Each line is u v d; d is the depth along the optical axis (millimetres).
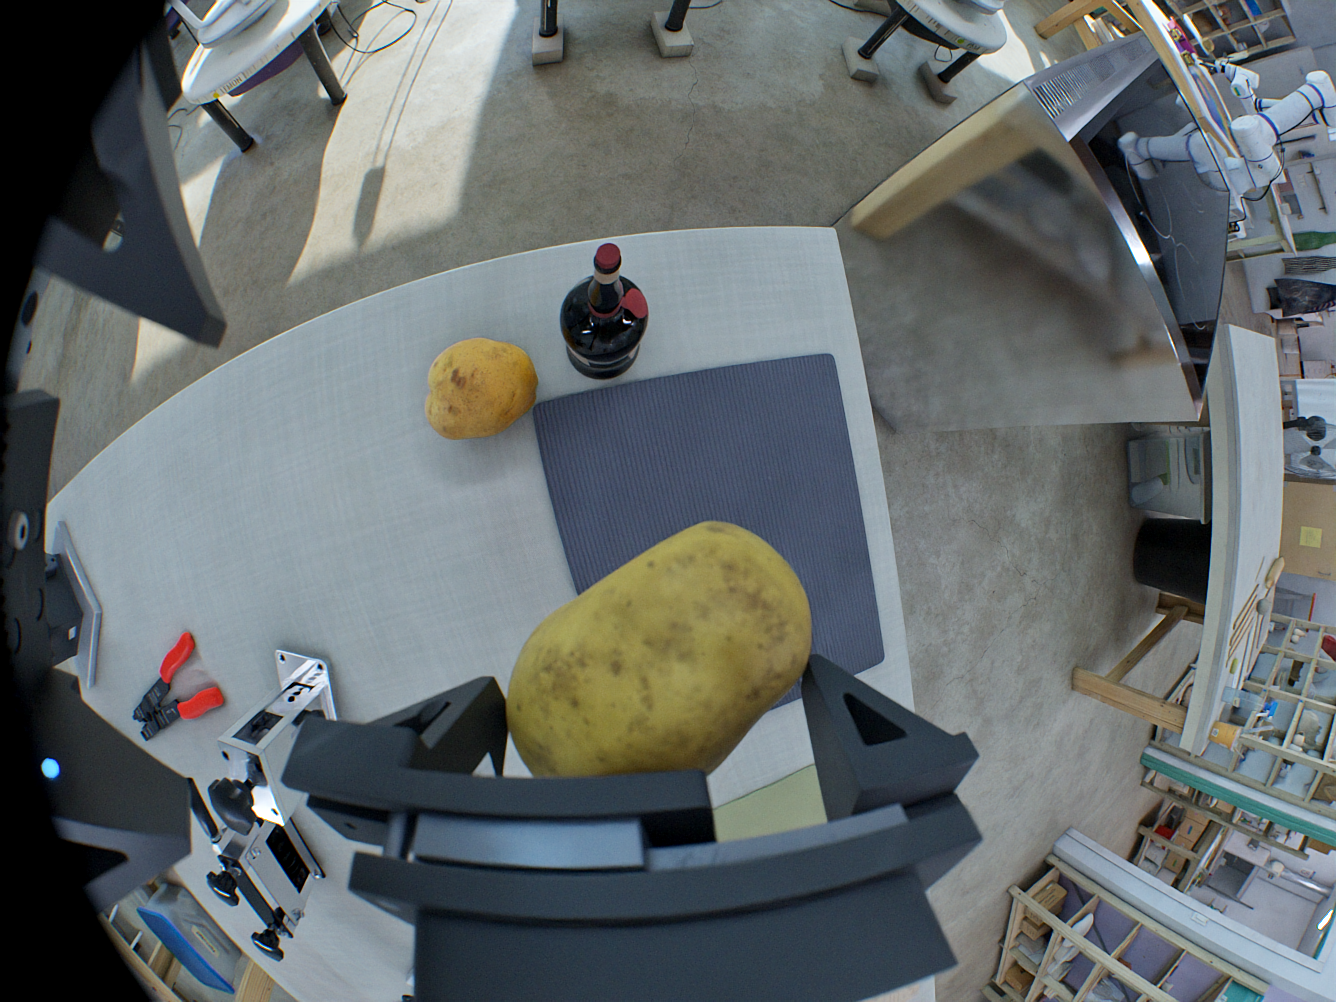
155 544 124
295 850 183
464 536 304
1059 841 2349
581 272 322
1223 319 3020
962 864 1900
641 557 111
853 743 101
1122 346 618
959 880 1920
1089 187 445
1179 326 560
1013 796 1988
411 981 227
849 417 443
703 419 378
